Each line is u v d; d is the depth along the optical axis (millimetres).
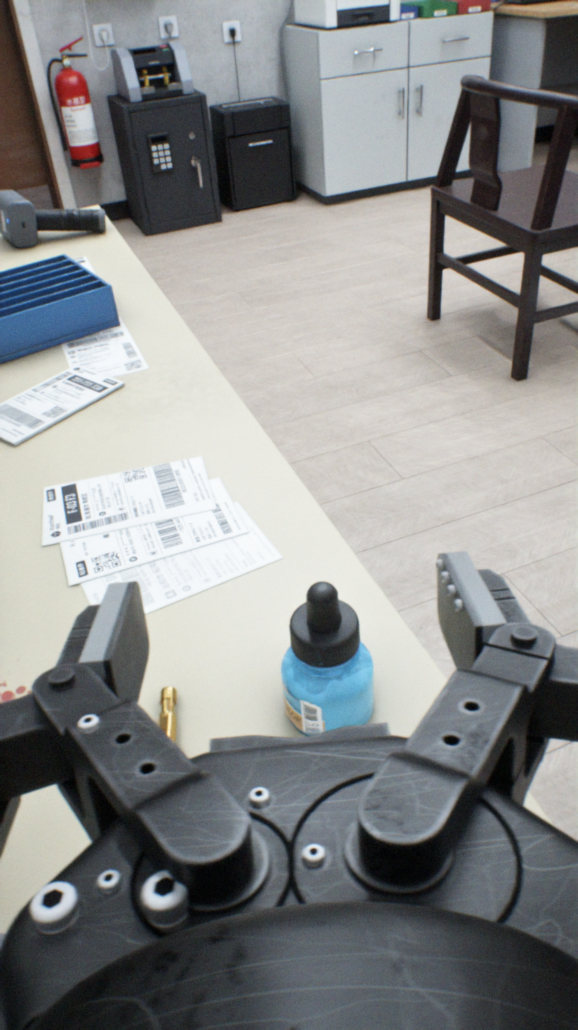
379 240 3269
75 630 173
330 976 61
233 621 484
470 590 168
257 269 3092
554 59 4093
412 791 103
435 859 98
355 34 3304
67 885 100
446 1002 60
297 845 106
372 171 3686
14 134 3484
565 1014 63
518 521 1715
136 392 736
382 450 1981
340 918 66
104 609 173
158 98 3282
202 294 2919
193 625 483
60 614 499
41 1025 69
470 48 3532
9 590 522
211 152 3435
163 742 120
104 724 125
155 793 110
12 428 690
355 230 3397
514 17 3532
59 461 647
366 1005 59
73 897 98
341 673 385
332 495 1841
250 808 114
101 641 160
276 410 2181
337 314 2683
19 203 1076
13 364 805
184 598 503
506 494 1797
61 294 833
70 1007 67
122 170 3615
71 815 383
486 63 3602
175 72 3293
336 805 113
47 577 530
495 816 108
